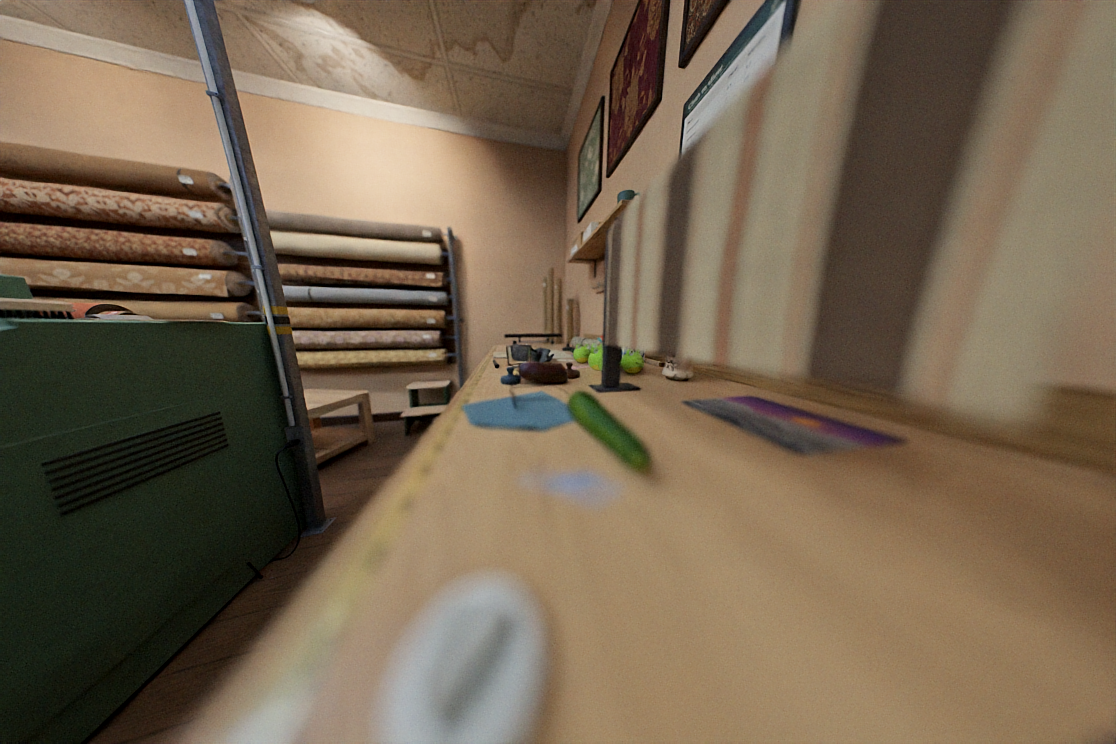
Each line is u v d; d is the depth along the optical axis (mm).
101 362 665
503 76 1864
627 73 1229
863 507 219
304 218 1999
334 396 1915
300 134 2071
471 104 2093
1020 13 108
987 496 238
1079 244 95
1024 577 166
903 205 134
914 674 120
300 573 1024
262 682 116
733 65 684
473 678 107
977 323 113
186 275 1901
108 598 672
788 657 123
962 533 197
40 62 1776
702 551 174
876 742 101
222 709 109
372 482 1578
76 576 628
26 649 576
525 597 145
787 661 121
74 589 626
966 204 116
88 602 644
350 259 2262
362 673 117
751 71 636
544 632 130
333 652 124
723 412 437
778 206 188
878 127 142
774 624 135
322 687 113
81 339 640
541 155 2467
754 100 207
